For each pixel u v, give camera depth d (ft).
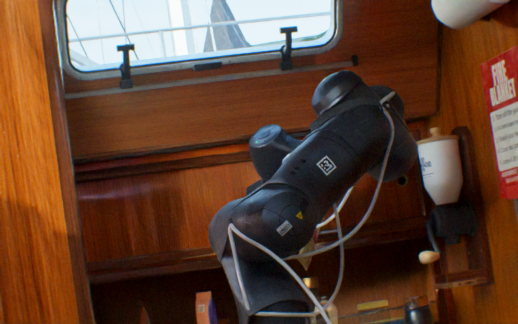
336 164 7.104
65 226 5.538
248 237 6.788
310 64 9.523
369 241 9.969
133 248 9.701
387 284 10.995
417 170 10.127
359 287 10.943
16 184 5.536
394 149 7.577
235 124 9.568
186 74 9.314
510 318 9.004
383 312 10.960
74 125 9.256
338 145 7.146
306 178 6.985
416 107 9.886
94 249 9.641
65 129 5.574
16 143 5.554
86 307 5.504
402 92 9.804
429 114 9.925
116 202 9.716
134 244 9.706
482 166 9.190
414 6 9.542
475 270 9.229
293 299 6.878
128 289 10.555
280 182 6.881
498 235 9.051
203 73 9.343
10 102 5.569
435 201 9.373
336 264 10.927
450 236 9.327
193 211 9.824
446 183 9.275
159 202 9.781
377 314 10.947
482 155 9.165
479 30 8.929
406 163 7.600
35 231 5.523
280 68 9.399
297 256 7.163
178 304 10.622
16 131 5.559
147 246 9.723
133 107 9.314
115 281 9.558
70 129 9.260
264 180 9.138
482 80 8.569
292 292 6.917
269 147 8.892
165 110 9.385
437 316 10.092
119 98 9.259
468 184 9.371
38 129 5.569
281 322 6.840
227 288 10.719
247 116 9.566
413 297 9.694
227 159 9.823
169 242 9.760
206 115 9.481
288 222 6.666
